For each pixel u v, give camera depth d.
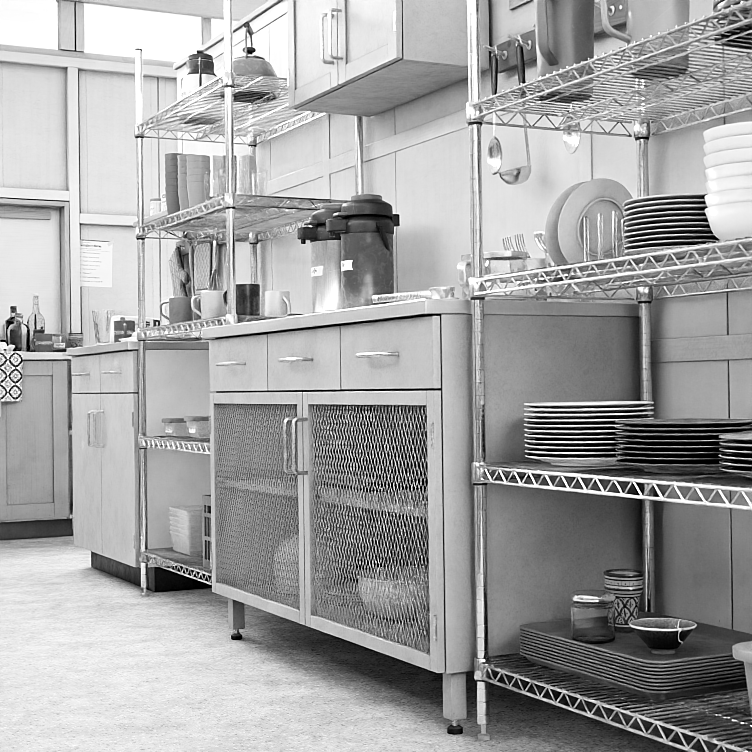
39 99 7.285
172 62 7.613
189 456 4.861
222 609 4.411
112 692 3.210
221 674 3.398
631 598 2.709
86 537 5.334
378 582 3.276
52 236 7.349
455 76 3.607
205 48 5.405
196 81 4.608
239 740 2.754
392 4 3.421
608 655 2.430
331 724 2.876
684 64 2.421
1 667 3.522
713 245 2.097
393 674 3.371
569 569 2.882
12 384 6.534
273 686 3.252
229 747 2.701
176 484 4.838
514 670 2.790
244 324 3.599
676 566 2.903
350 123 4.286
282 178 4.759
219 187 4.728
